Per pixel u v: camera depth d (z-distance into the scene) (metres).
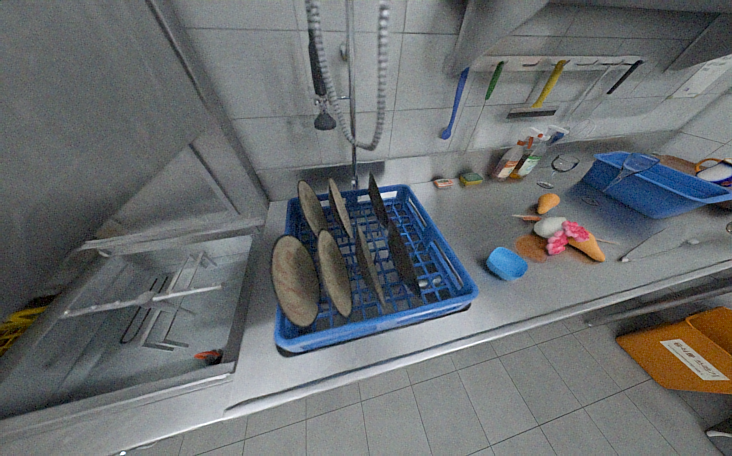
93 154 0.227
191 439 0.882
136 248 0.702
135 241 0.653
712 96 0.982
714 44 0.698
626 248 0.664
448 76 0.621
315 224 0.614
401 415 0.948
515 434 0.909
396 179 0.886
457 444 0.884
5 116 0.168
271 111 0.586
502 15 0.432
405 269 0.394
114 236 0.704
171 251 0.725
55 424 0.389
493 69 0.637
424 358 0.417
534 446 0.883
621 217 0.779
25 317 0.807
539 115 0.768
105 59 0.257
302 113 0.609
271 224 0.720
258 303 0.511
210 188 0.650
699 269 0.591
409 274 0.386
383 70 0.298
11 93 0.173
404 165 0.836
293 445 0.874
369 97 0.619
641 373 1.082
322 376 0.405
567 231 0.605
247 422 0.923
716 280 1.082
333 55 0.522
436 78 0.623
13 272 0.159
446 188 0.907
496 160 0.944
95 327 0.602
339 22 0.477
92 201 0.219
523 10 0.390
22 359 0.464
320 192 0.841
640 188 0.783
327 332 0.378
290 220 0.616
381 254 0.958
